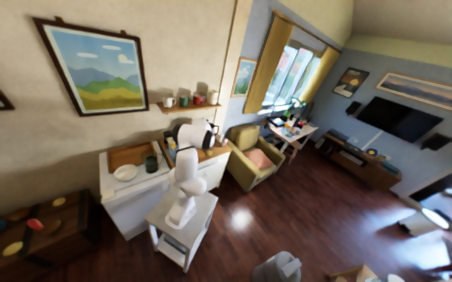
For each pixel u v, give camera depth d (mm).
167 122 1456
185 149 636
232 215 1824
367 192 2803
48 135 946
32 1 641
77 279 1129
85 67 860
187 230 901
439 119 2268
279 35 1621
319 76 3053
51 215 1075
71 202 1172
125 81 1025
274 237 1724
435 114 2329
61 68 798
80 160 1160
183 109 1275
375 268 1701
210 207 1055
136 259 1297
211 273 1336
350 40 2945
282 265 1030
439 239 2271
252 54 1615
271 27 1553
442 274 1827
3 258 860
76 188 1278
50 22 690
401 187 2808
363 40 2798
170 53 1103
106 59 896
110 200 937
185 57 1188
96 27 799
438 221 2011
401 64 2495
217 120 1893
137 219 1251
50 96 847
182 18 1018
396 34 2402
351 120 3206
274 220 1899
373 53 2729
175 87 1289
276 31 1564
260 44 1601
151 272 1252
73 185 1245
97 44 835
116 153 1227
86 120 1025
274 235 1743
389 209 2560
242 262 1456
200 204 1056
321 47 2487
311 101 3791
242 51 1507
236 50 1430
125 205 1051
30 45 704
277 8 1458
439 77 2230
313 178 2773
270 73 1931
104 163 1133
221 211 1834
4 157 880
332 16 2139
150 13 901
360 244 1901
